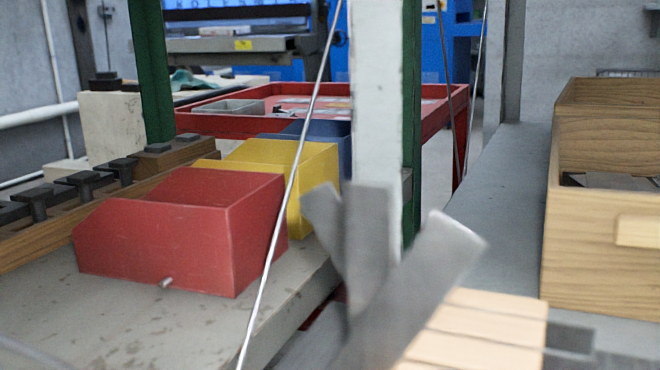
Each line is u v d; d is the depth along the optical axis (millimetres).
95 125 2122
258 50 3247
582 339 279
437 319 289
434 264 207
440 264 206
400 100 364
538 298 455
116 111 2059
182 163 734
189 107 1072
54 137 4000
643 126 645
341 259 290
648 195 397
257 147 654
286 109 1162
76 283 480
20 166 3772
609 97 994
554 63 2426
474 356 258
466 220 635
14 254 511
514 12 1097
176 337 393
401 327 221
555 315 436
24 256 521
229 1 3686
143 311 429
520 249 555
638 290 418
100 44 4312
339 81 5054
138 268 471
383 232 239
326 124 748
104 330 406
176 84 2034
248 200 450
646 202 398
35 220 563
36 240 531
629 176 624
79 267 498
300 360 311
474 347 264
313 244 538
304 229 553
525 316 288
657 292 413
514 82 1134
